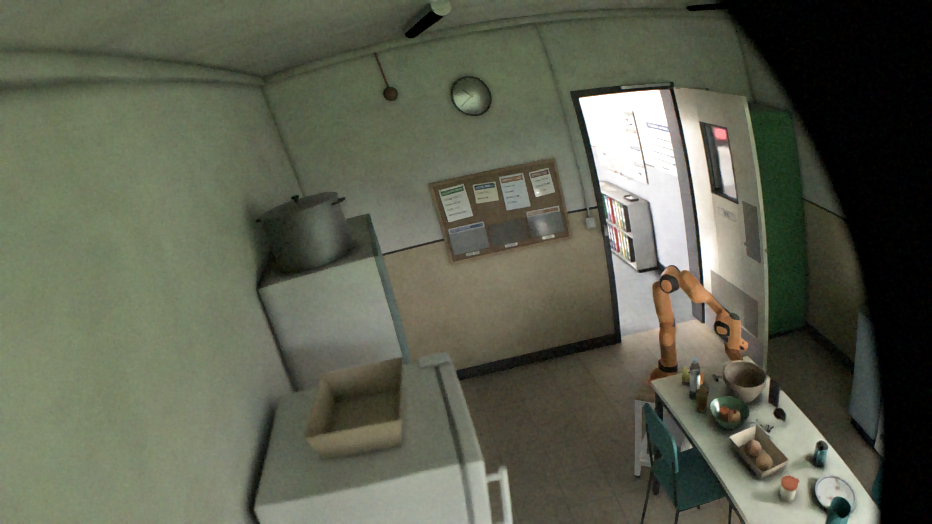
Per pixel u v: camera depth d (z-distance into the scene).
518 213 3.997
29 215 0.930
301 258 2.199
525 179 3.839
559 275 4.176
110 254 1.184
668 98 3.130
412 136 3.896
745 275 2.986
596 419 3.693
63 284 0.996
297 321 2.268
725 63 2.678
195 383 1.470
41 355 0.900
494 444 3.977
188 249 1.633
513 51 3.325
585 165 3.645
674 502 2.238
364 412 1.755
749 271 2.908
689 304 4.302
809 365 2.860
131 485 1.079
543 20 3.076
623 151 4.882
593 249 3.981
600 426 3.616
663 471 2.445
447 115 3.743
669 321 2.592
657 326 4.259
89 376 1.021
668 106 3.193
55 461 0.881
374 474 1.494
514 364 4.671
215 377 1.612
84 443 0.965
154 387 1.253
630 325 4.458
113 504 1.008
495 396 4.455
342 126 3.970
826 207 2.298
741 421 2.022
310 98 3.898
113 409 1.076
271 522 1.588
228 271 1.953
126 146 1.371
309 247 2.165
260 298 2.276
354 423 1.725
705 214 3.316
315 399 1.747
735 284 3.183
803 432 1.743
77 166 1.116
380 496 1.481
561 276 4.176
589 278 4.116
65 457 0.907
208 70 2.240
